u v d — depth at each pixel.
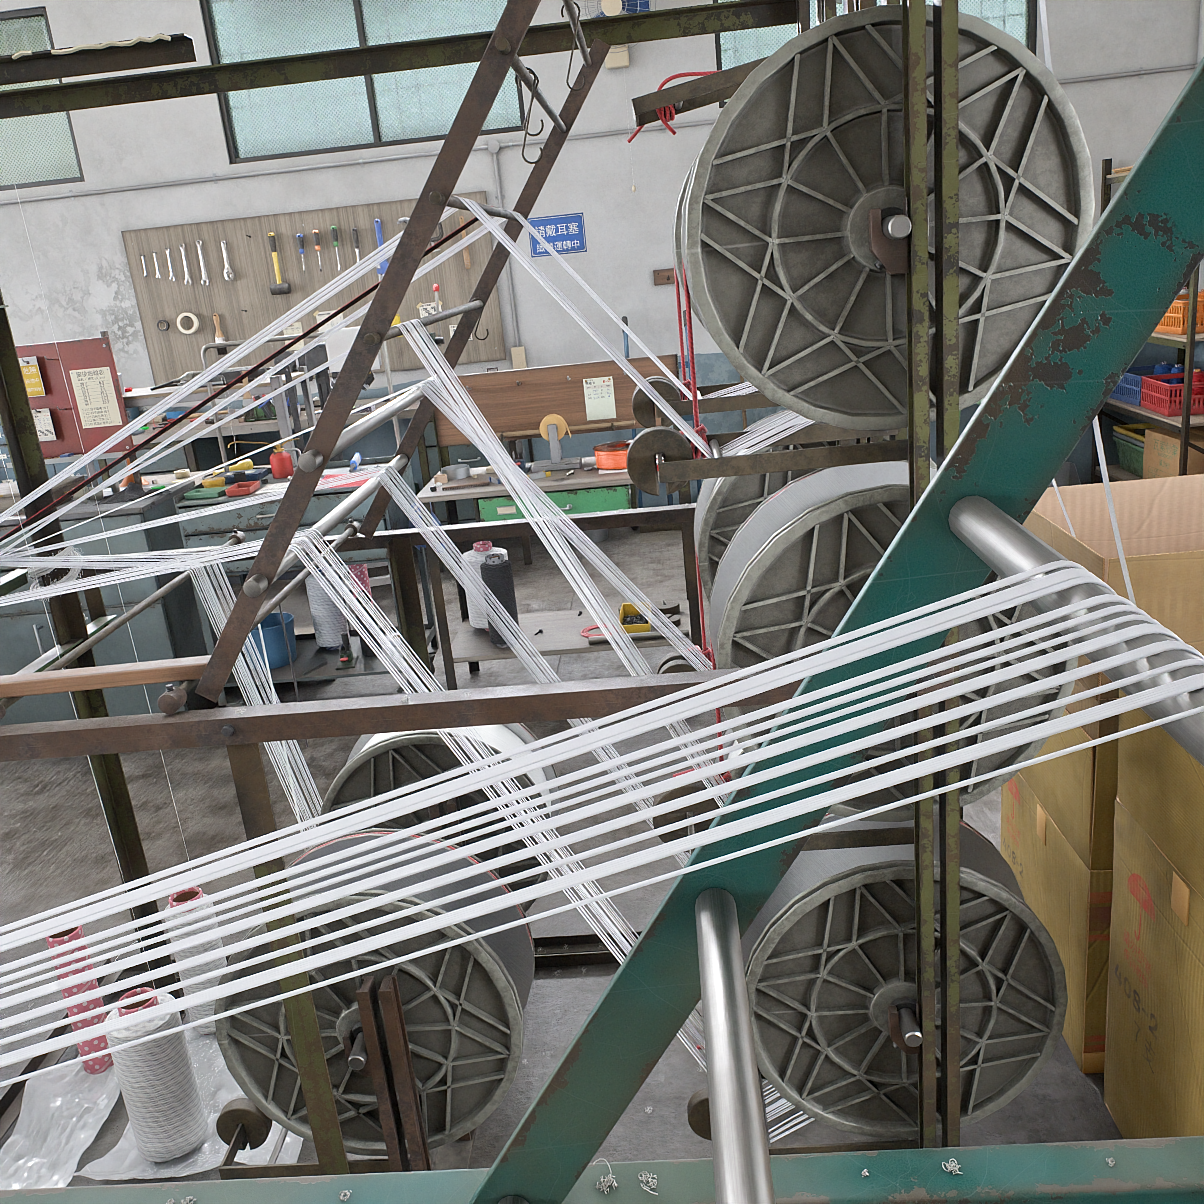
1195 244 0.353
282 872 0.307
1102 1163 0.491
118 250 6.041
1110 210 0.351
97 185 5.941
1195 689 0.216
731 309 1.301
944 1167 0.497
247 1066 1.673
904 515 1.367
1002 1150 0.503
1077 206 1.245
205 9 5.671
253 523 3.718
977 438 0.375
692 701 0.306
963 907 1.523
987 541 0.340
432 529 2.213
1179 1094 1.617
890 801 1.488
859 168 1.248
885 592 0.393
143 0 5.653
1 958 2.735
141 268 6.033
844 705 0.407
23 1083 2.217
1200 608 1.733
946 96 1.163
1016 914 1.520
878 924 1.547
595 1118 0.470
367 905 0.269
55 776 3.771
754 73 1.213
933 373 1.313
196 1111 2.032
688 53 5.614
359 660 4.017
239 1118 1.819
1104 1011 1.968
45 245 6.050
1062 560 0.298
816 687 0.405
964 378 1.313
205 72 1.986
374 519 2.183
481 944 1.594
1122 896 1.777
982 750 0.225
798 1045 1.605
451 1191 0.513
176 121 5.824
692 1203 0.493
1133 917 1.742
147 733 1.356
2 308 1.984
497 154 5.802
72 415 4.067
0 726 1.397
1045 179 1.242
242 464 4.347
